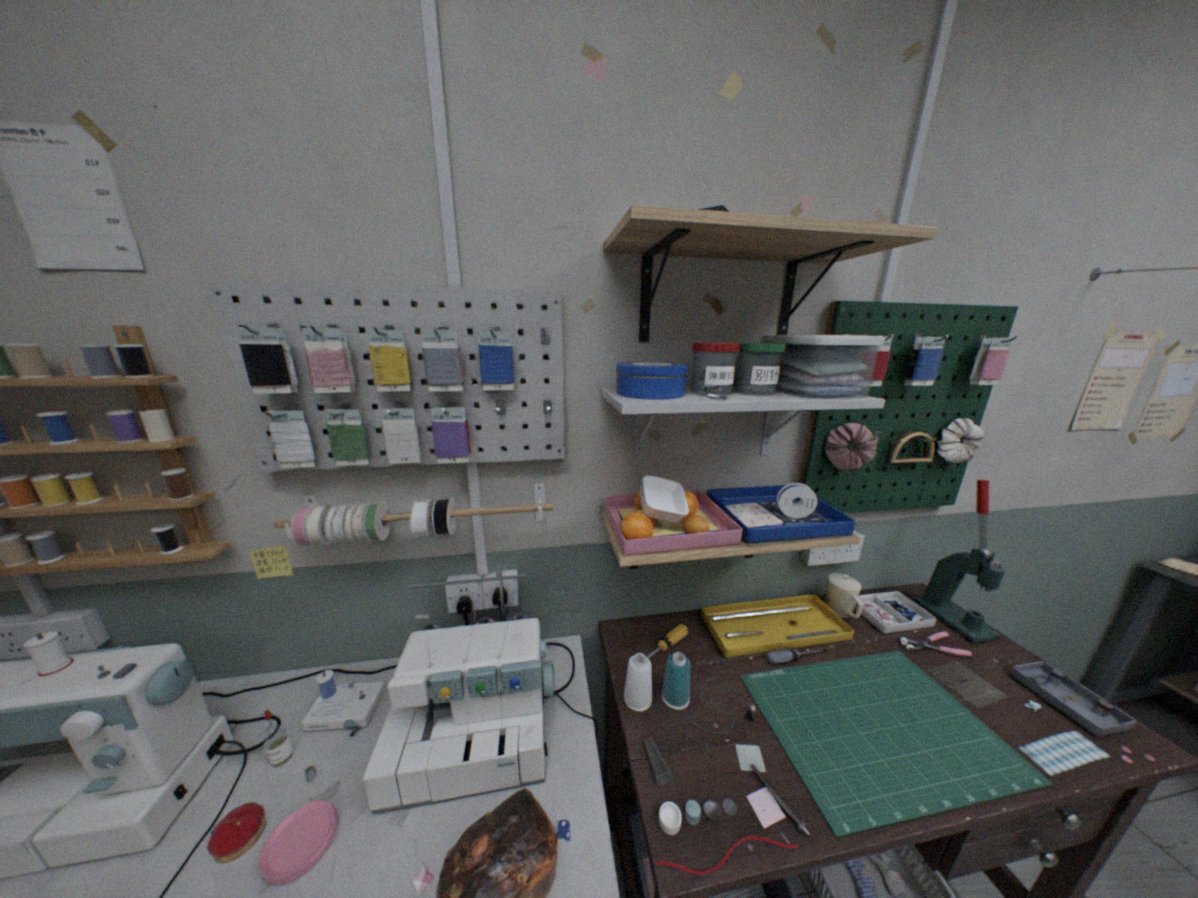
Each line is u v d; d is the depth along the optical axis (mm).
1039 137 856
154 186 622
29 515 669
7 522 725
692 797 645
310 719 775
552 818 646
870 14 726
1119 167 912
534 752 666
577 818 647
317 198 664
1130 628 1417
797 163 783
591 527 954
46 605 777
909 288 911
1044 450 1146
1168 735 1538
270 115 621
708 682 860
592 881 573
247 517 803
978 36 771
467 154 682
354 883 567
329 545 851
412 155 669
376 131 650
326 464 768
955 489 1087
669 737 741
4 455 696
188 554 744
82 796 605
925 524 1152
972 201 873
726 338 868
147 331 678
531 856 535
